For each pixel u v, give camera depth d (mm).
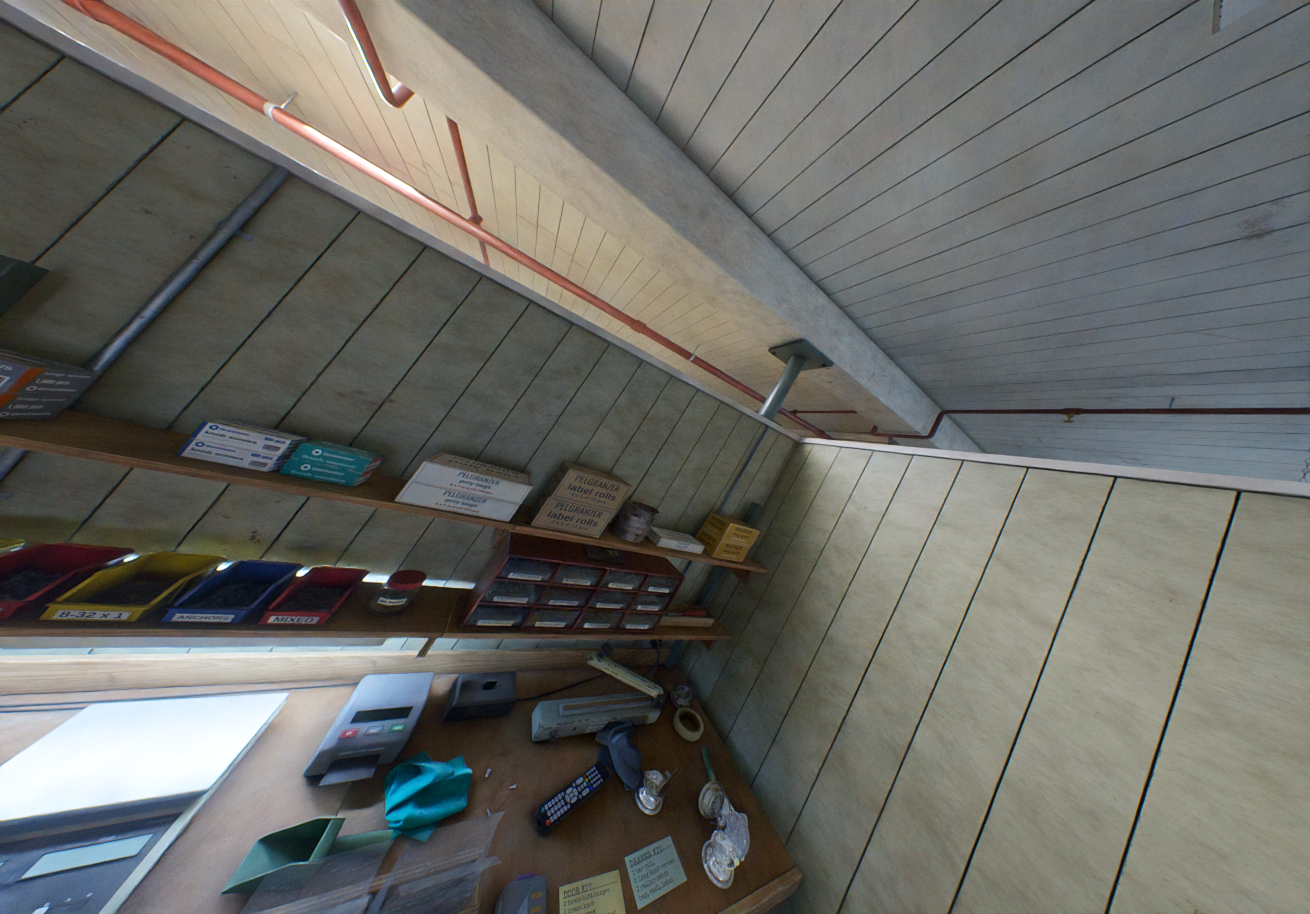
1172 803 489
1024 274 979
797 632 1053
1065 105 617
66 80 522
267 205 642
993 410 1714
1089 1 504
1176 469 1783
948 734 693
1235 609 531
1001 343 1297
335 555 777
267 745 611
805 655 997
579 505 833
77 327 561
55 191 532
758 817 801
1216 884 440
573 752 801
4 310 507
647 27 717
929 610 829
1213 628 537
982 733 659
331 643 649
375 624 667
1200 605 556
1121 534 661
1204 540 586
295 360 694
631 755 820
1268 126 563
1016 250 918
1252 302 839
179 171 586
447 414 851
